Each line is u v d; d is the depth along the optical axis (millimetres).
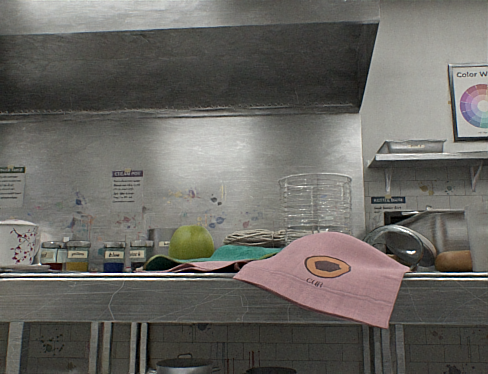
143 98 3177
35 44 3046
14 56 3211
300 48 3102
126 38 2936
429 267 801
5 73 3290
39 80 3260
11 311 442
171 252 890
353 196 2982
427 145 2703
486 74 3064
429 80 3095
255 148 3089
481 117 3014
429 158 2693
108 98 3196
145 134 3165
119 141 3170
